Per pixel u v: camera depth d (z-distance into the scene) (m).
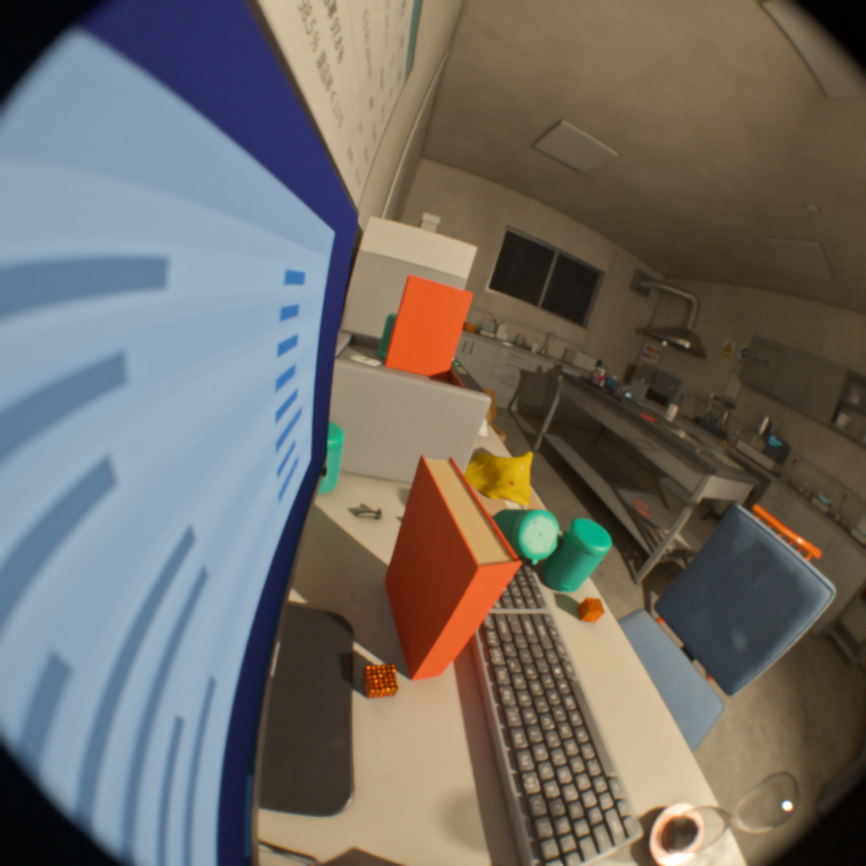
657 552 1.437
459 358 3.748
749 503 2.514
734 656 0.460
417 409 0.542
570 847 0.081
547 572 0.446
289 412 0.178
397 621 0.314
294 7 0.091
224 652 0.083
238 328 0.091
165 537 0.057
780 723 0.460
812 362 1.732
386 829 0.105
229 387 0.093
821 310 1.697
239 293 0.085
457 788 0.155
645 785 0.141
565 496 2.338
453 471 0.298
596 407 2.259
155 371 0.051
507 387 4.012
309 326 0.191
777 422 2.169
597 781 0.148
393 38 0.337
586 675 0.296
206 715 0.056
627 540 1.950
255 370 0.114
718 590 0.587
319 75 0.224
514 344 4.290
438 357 0.682
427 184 3.300
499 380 3.953
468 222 3.597
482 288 4.010
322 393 0.287
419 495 0.294
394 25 0.294
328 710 0.195
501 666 0.282
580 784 0.147
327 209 0.158
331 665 0.240
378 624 0.314
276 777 0.118
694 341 3.450
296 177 0.098
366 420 0.535
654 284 3.876
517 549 0.416
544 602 0.387
